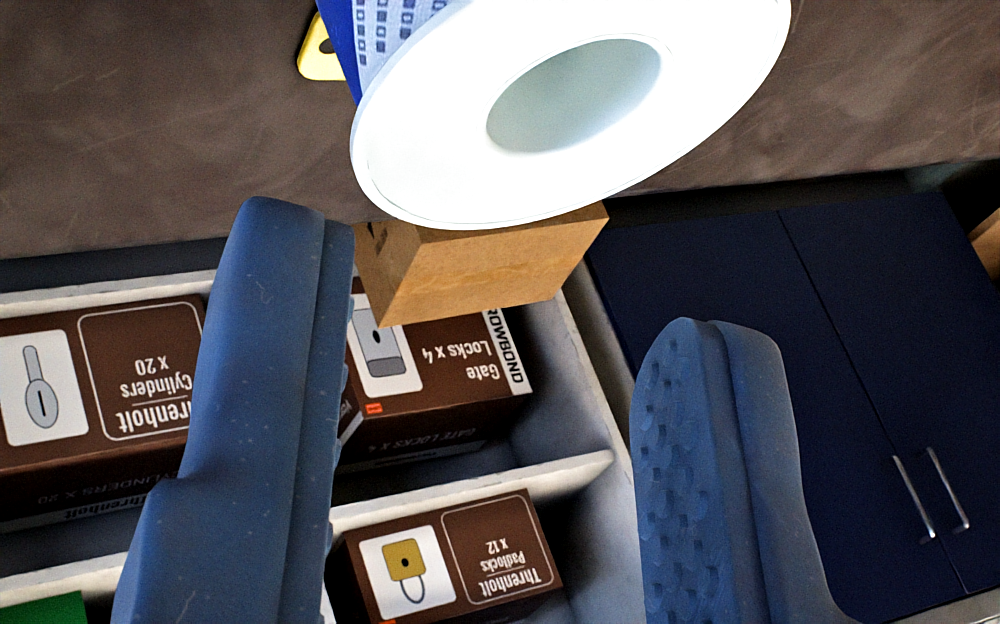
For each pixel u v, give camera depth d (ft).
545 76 0.643
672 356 0.461
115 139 0.839
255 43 0.803
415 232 5.862
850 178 8.749
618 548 6.803
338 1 0.573
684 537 0.419
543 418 7.305
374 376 6.529
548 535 7.425
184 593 0.315
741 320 7.483
